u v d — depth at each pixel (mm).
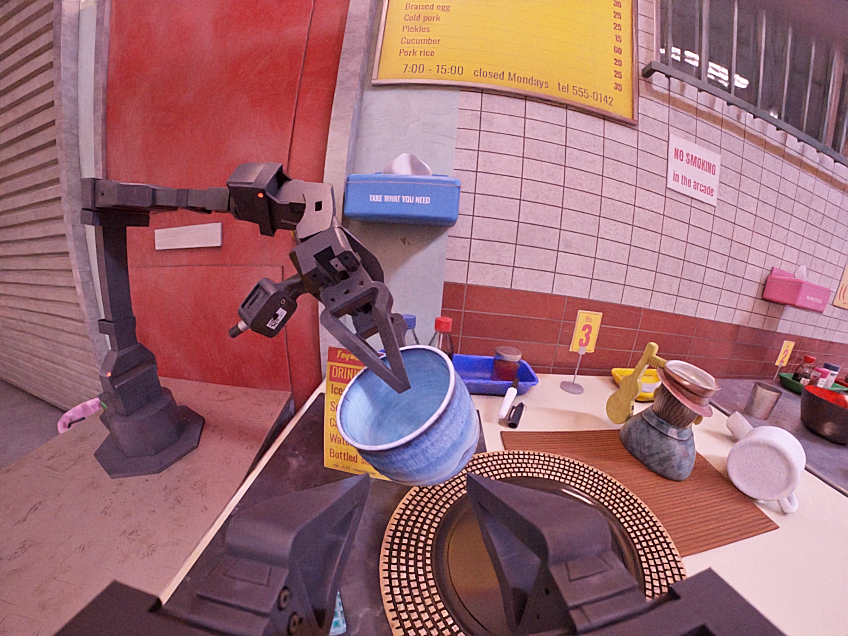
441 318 503
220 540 168
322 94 457
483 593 160
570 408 464
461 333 636
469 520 235
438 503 247
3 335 796
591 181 517
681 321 593
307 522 59
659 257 551
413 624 129
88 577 134
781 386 541
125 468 262
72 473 223
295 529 54
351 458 289
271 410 518
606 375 649
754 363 613
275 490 241
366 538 209
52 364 797
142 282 599
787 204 455
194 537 220
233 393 547
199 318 620
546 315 613
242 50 409
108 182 184
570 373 652
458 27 419
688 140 452
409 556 185
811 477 214
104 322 254
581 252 566
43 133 458
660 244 542
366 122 507
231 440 405
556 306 606
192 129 468
